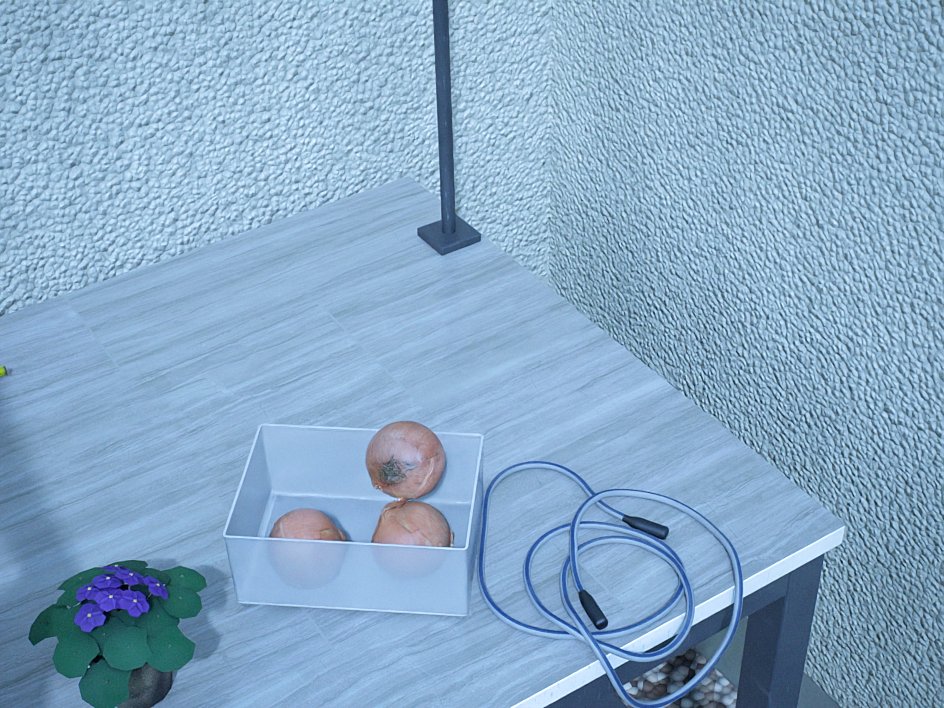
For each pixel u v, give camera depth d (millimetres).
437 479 1343
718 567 1366
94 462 1506
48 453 1519
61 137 1725
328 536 1317
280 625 1321
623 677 1341
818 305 1753
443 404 1569
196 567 1382
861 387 1738
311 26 1833
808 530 1403
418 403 1571
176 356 1649
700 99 1811
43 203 1758
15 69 1650
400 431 1334
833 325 1742
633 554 1383
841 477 1834
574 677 1274
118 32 1695
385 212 1886
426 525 1318
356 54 1892
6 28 1620
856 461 1796
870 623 1891
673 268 1996
